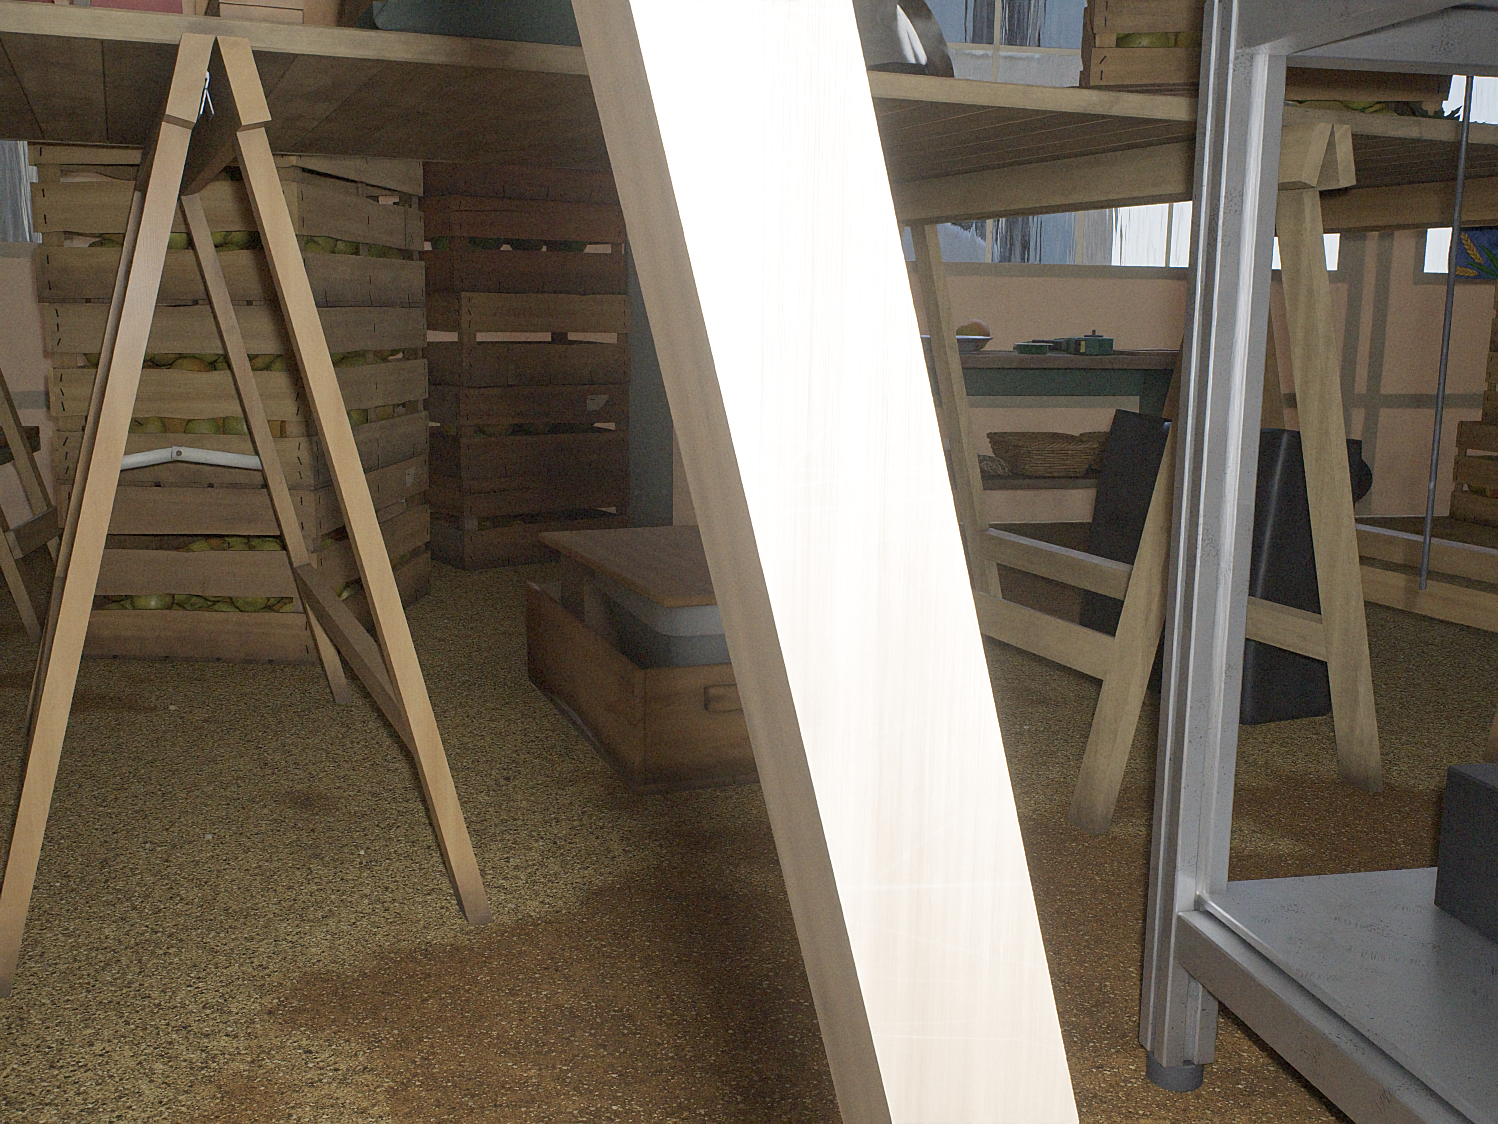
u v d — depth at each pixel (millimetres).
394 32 1169
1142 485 2181
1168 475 1571
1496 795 950
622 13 145
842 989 176
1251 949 968
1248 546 991
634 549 1994
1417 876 1069
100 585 2257
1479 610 1904
